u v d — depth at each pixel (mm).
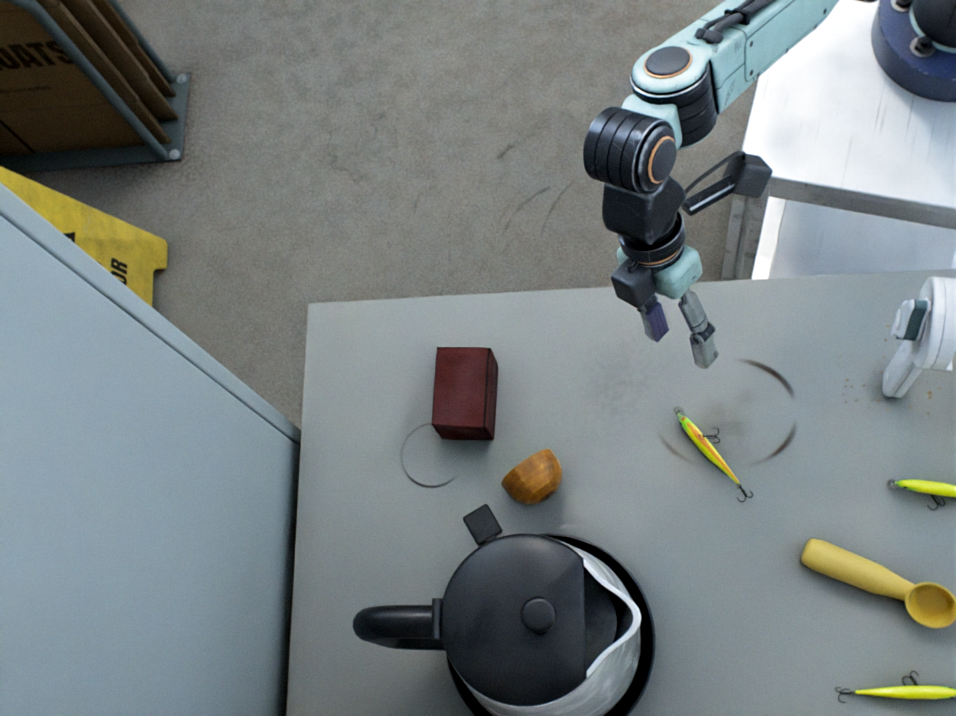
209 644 853
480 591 777
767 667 942
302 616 1017
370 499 1041
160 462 782
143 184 2253
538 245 2077
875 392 999
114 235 2053
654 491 1002
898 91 1230
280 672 1012
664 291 787
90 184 2273
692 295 806
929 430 981
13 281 608
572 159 2121
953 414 983
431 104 2207
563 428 1033
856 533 964
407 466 1045
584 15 2216
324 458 1061
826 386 1008
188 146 2265
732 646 951
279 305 2122
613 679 837
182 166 2252
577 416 1035
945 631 929
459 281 2079
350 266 2124
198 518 843
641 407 1028
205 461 861
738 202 1301
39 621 618
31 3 1780
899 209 1217
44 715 619
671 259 773
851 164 1212
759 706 933
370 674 991
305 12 2323
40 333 633
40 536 623
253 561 956
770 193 1265
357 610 1011
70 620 651
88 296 690
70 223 1951
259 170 2221
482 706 951
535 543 784
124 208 2243
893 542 957
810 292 1037
